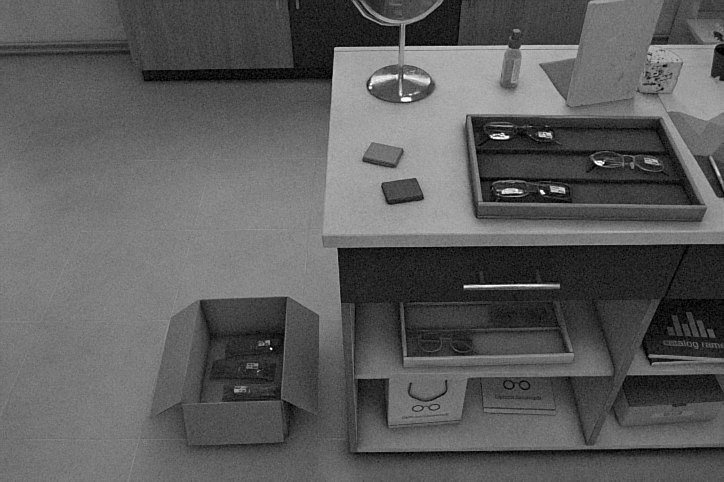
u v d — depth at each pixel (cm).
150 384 186.6
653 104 129.7
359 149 120.2
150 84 299.6
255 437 166.0
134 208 239.7
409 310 152.2
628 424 162.7
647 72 129.3
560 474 166.4
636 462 168.3
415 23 275.8
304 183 248.5
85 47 319.2
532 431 163.1
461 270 113.2
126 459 170.5
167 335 185.7
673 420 162.7
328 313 204.2
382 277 114.4
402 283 115.5
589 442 159.0
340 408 180.6
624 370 137.9
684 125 124.4
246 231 230.5
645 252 110.3
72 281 214.7
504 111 128.3
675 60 127.6
